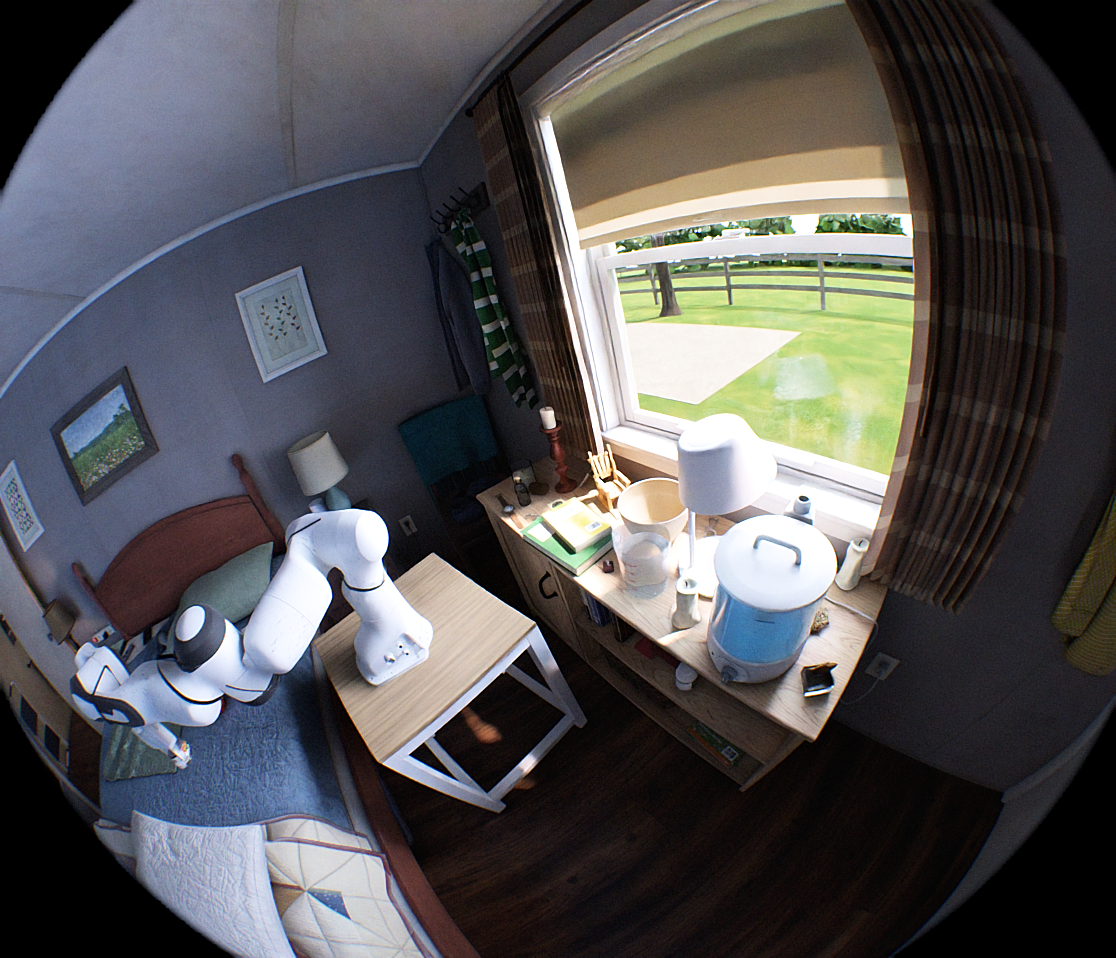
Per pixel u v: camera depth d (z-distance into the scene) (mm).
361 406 1589
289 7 197
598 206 805
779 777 665
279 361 1288
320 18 282
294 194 1093
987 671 299
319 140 822
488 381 1651
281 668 362
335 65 478
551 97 676
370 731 517
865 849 291
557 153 819
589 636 1168
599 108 631
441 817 740
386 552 1412
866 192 343
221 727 516
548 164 820
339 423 1538
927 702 448
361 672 651
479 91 840
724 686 503
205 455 1132
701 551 796
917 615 480
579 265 962
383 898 241
